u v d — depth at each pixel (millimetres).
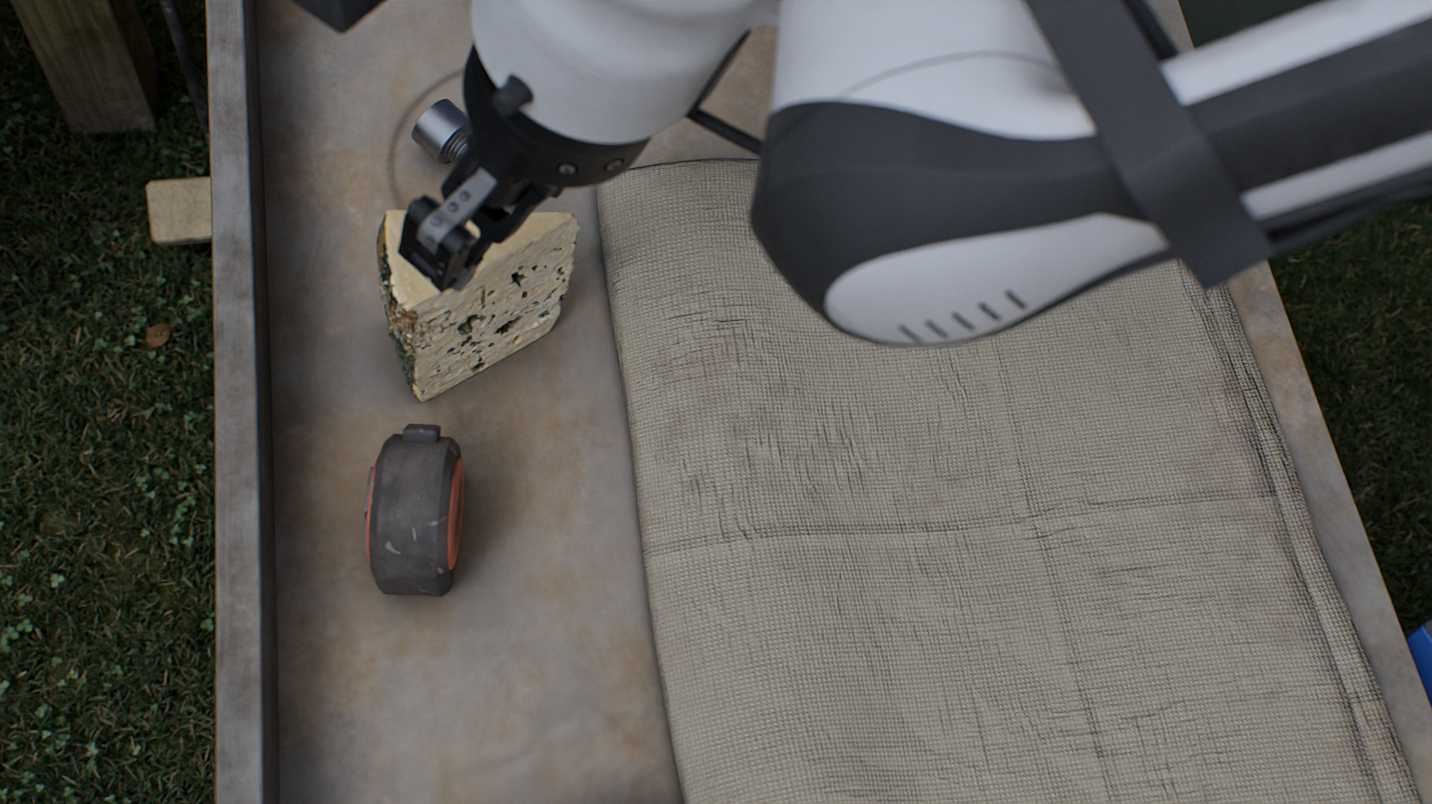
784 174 458
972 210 437
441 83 947
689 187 903
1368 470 1796
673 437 843
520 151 596
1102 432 876
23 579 1608
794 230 462
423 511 751
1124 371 894
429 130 898
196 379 1707
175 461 1672
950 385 882
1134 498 859
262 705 724
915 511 845
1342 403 1834
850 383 876
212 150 852
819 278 464
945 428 870
